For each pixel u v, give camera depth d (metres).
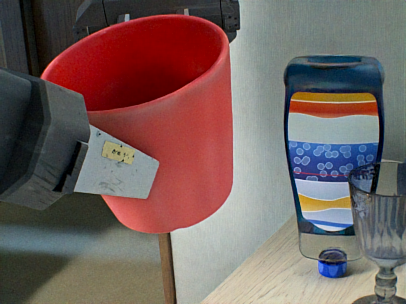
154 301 2.209
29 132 0.287
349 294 0.720
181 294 1.406
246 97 1.163
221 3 0.510
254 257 0.806
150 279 2.336
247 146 1.196
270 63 1.116
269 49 1.108
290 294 0.729
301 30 1.067
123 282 2.328
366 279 0.745
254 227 1.248
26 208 2.922
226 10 0.514
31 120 0.288
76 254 2.526
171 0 0.506
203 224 1.309
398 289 0.721
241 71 1.150
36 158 0.282
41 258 2.511
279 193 1.194
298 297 0.722
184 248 1.357
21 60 3.019
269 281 0.756
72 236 2.660
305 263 0.786
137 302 2.209
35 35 3.020
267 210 1.220
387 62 1.011
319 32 1.052
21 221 2.807
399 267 0.762
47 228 2.736
